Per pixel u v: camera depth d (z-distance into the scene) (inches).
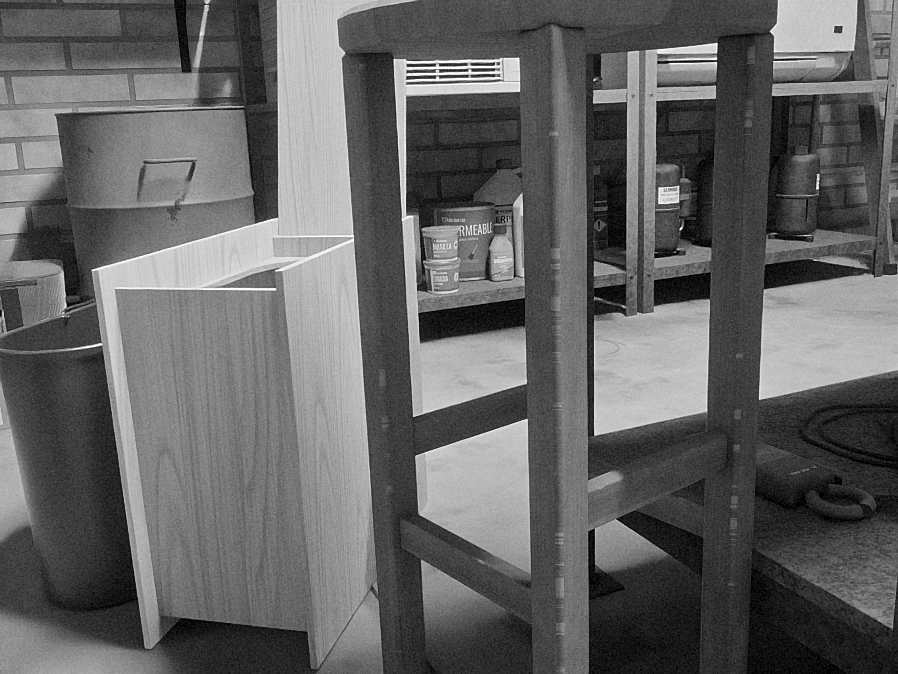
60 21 82.35
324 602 36.29
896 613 24.65
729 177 26.33
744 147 25.79
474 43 24.45
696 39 26.58
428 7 21.23
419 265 90.16
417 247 89.41
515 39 23.65
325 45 47.21
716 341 27.76
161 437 35.88
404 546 29.99
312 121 47.65
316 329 34.92
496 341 85.69
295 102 47.82
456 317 96.35
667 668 35.11
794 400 44.25
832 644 27.20
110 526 40.22
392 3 21.94
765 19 22.83
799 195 105.92
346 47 24.81
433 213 91.18
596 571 42.33
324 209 47.77
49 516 39.68
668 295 102.87
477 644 37.21
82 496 39.39
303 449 33.95
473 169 102.96
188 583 37.34
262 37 87.94
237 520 35.96
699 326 88.13
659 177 97.20
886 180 105.49
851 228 130.34
